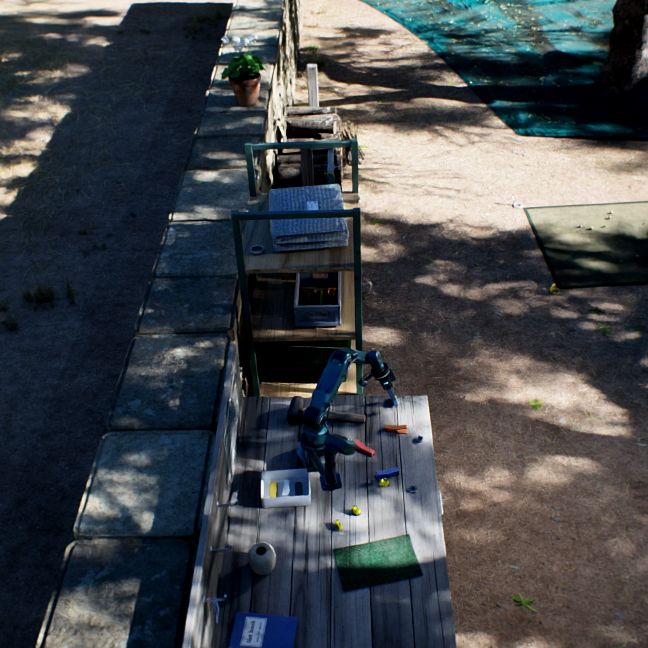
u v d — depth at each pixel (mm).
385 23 9183
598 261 5453
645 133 6823
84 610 2399
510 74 7907
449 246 5671
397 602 2585
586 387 4535
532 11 9249
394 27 9069
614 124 6983
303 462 3007
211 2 10028
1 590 3692
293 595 2621
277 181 5794
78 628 2355
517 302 5149
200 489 2736
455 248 5649
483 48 8456
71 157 6878
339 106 7530
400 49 8546
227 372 3011
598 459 4128
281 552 2751
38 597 3656
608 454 4150
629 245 5582
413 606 2572
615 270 5367
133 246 5851
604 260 5459
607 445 4198
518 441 4247
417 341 4903
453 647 2460
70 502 4067
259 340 3607
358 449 3088
